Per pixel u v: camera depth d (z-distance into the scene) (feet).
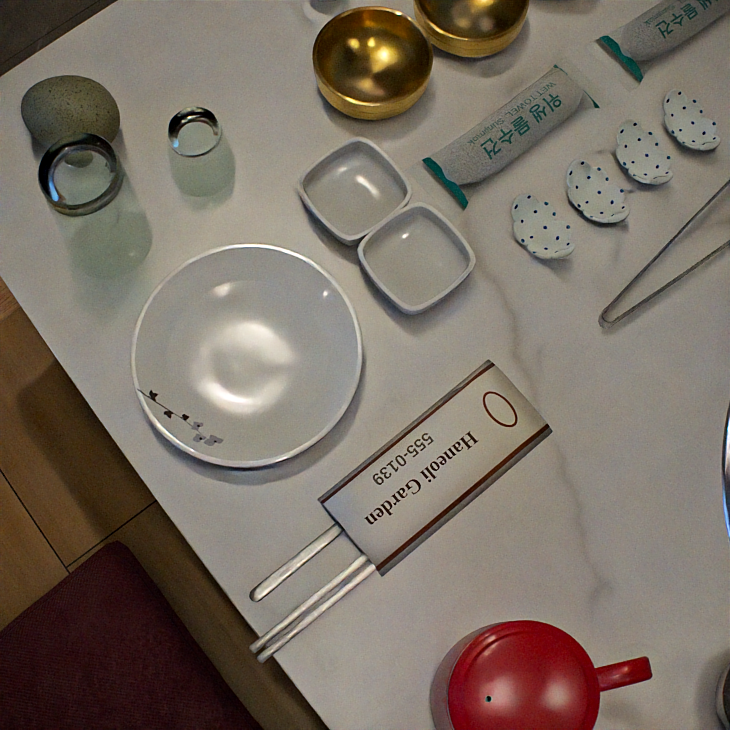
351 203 2.550
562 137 2.628
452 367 2.444
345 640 2.258
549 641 1.921
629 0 2.762
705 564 2.304
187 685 3.210
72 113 2.440
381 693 2.224
